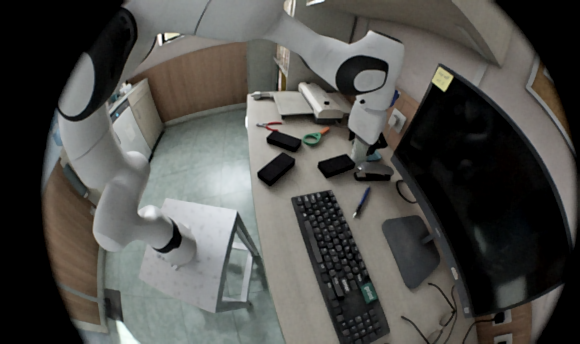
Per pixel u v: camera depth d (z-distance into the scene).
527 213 0.108
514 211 0.139
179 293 0.401
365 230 0.452
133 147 1.022
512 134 0.121
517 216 0.132
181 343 0.600
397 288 0.364
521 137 0.102
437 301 0.338
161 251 0.360
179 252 0.426
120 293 0.597
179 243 0.416
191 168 1.418
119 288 0.617
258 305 0.894
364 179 0.548
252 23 0.108
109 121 0.108
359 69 0.213
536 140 0.107
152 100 1.255
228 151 1.594
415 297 0.349
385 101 0.314
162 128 1.626
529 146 0.089
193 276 0.449
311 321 0.307
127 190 0.212
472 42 0.134
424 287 0.365
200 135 1.711
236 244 0.968
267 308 0.892
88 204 0.568
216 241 0.536
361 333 0.282
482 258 0.209
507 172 0.149
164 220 0.356
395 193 0.543
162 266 0.434
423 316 0.315
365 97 0.323
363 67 0.210
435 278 0.381
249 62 1.242
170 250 0.383
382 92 0.293
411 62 0.438
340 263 0.381
